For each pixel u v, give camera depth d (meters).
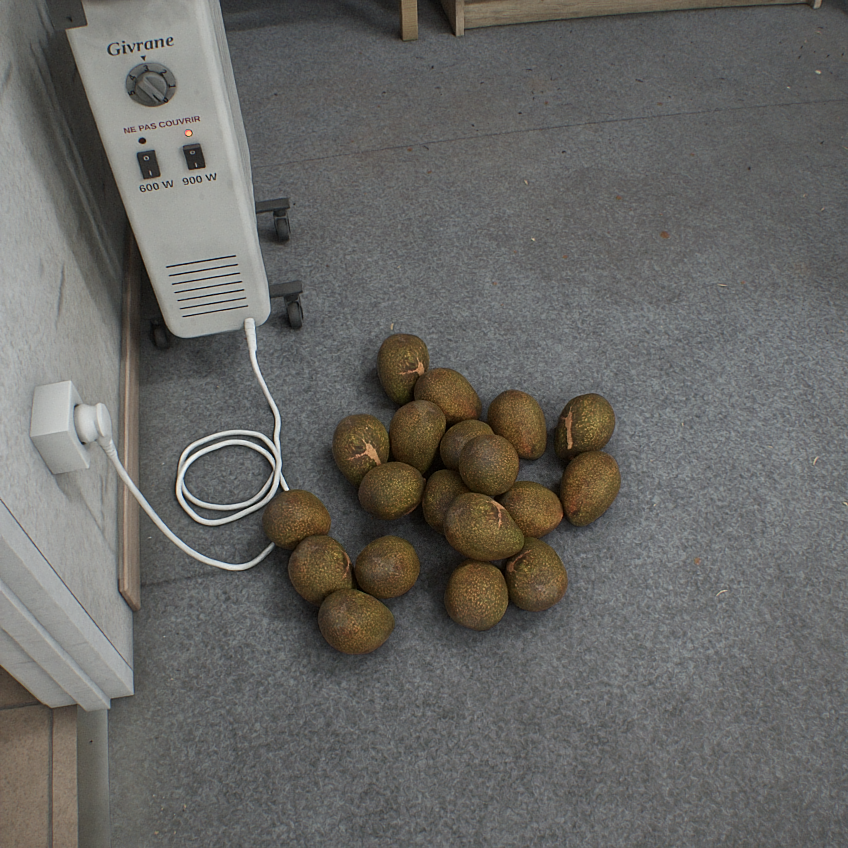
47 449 0.817
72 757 0.945
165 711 0.978
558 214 1.474
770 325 1.316
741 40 1.825
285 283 1.291
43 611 0.801
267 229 1.465
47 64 1.035
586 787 0.921
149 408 1.240
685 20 1.875
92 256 1.145
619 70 1.746
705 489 1.143
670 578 1.068
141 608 1.055
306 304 1.357
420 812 0.909
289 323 1.333
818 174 1.539
